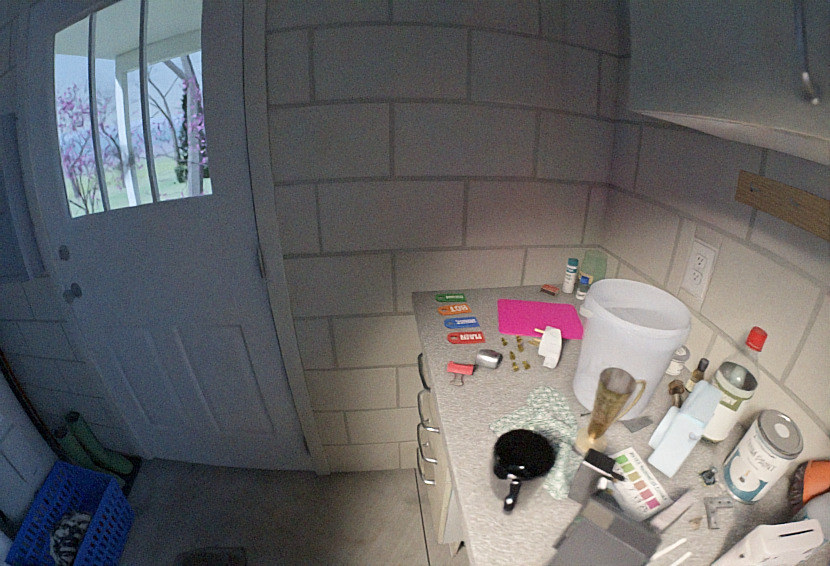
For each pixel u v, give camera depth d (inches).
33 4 16.15
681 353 24.20
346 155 33.31
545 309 35.65
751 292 18.53
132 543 33.39
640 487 15.70
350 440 50.75
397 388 46.88
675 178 26.37
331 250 37.35
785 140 9.44
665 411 21.02
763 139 12.01
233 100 29.28
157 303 37.40
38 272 30.85
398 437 51.35
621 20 28.16
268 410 46.55
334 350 43.04
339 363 43.91
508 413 22.78
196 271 36.42
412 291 40.60
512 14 28.35
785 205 14.33
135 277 35.51
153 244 34.20
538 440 17.15
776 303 16.02
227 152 31.45
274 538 41.23
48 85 22.69
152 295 36.85
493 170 35.55
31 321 35.20
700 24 10.38
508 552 13.60
